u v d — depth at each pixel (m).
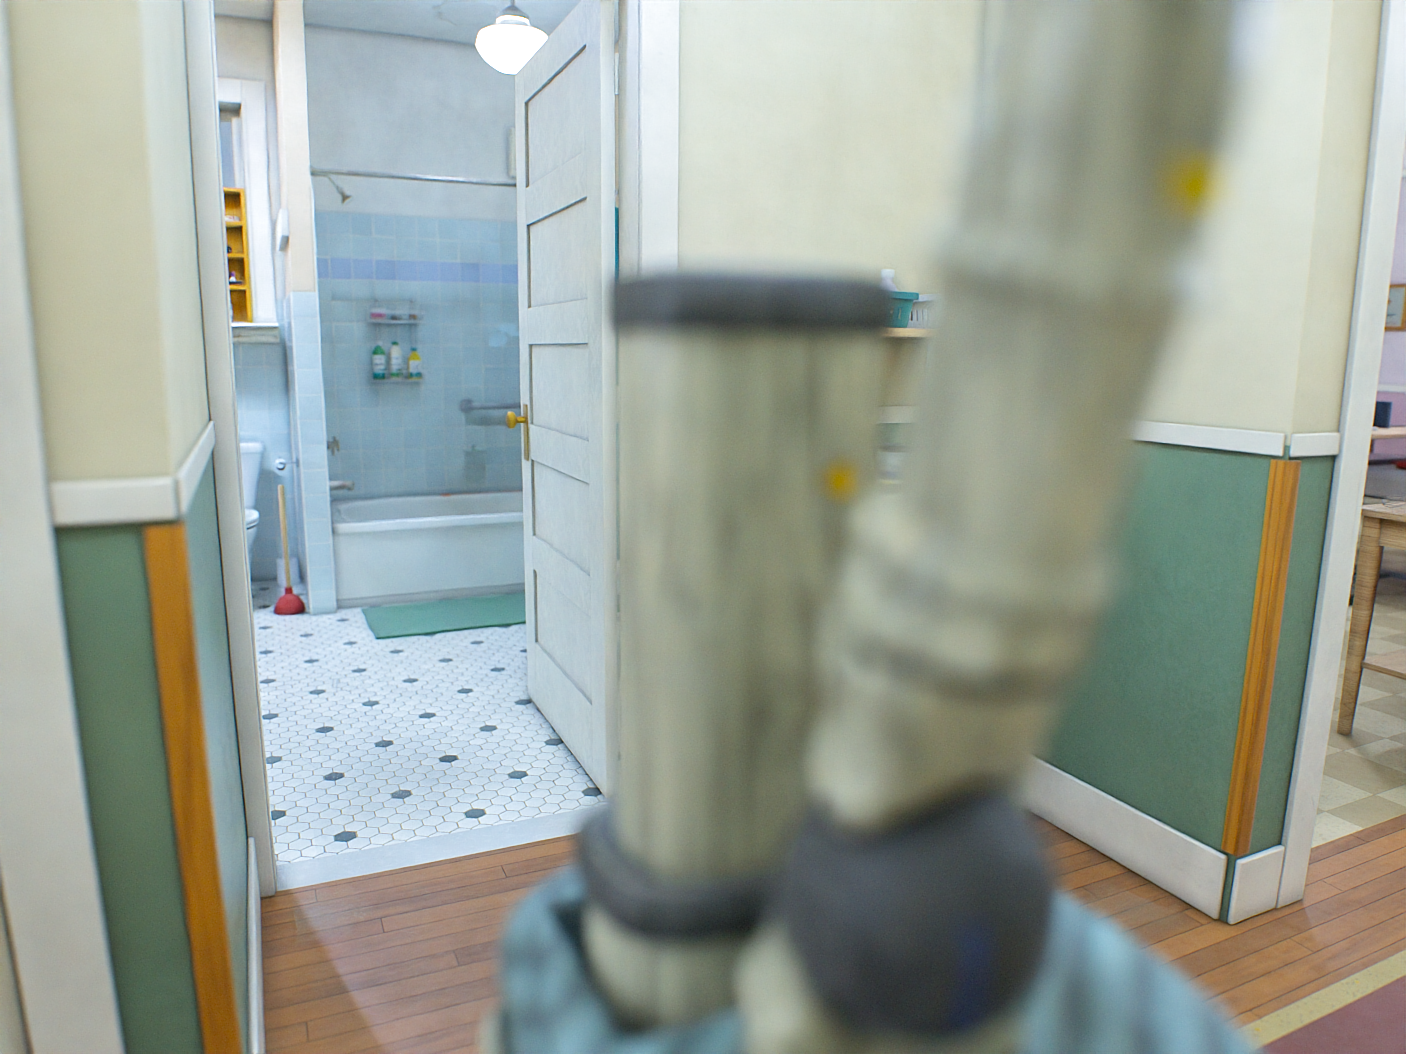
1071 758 2.376
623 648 0.495
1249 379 1.870
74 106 0.930
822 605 0.481
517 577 4.719
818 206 2.353
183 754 1.074
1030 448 0.290
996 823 0.360
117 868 1.071
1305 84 1.715
